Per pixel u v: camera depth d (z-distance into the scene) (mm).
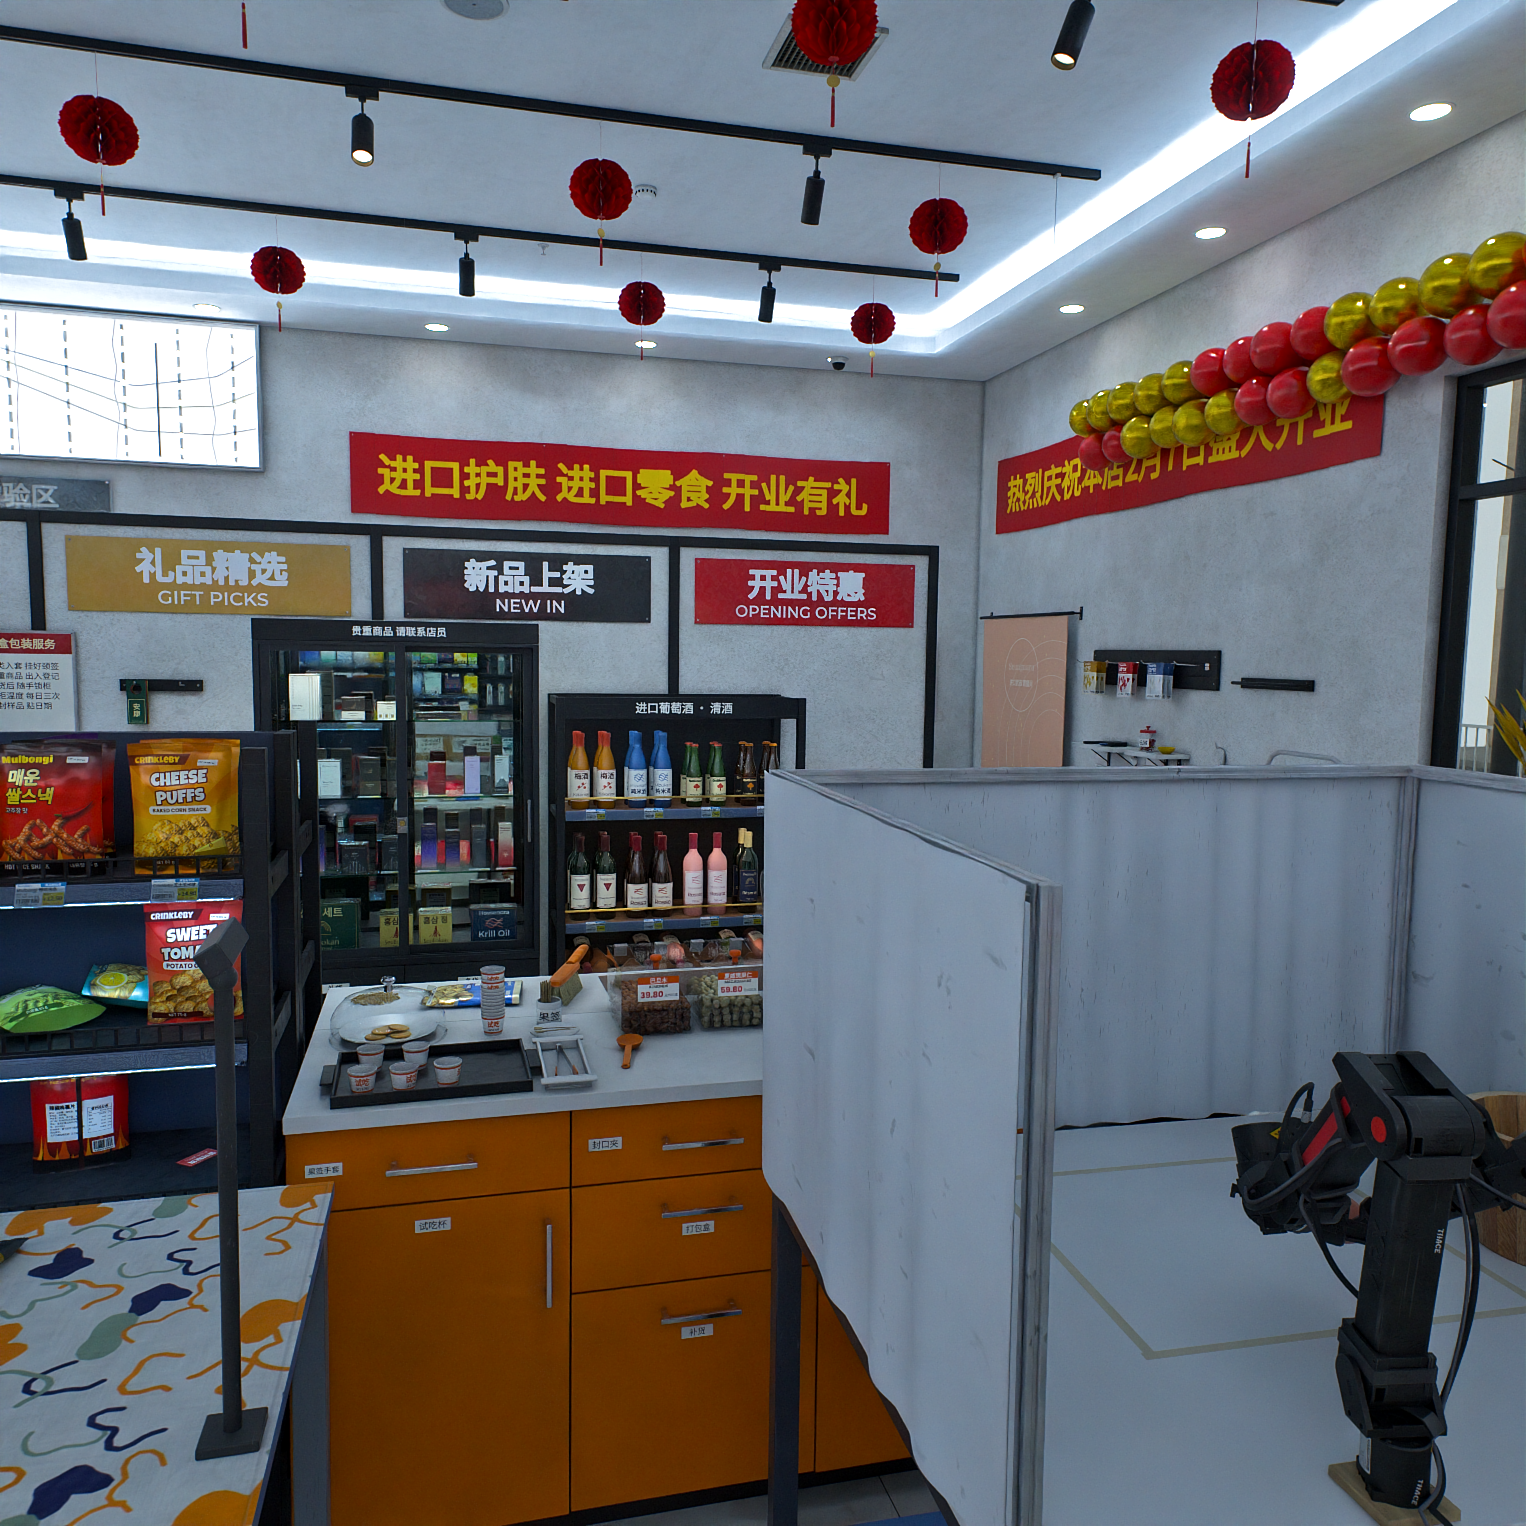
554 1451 2231
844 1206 1506
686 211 5954
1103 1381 1381
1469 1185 1424
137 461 7280
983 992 1094
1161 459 6496
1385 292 4660
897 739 4924
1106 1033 2125
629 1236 2228
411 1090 2108
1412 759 4854
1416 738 4833
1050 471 7704
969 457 8681
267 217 6151
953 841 1219
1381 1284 1173
